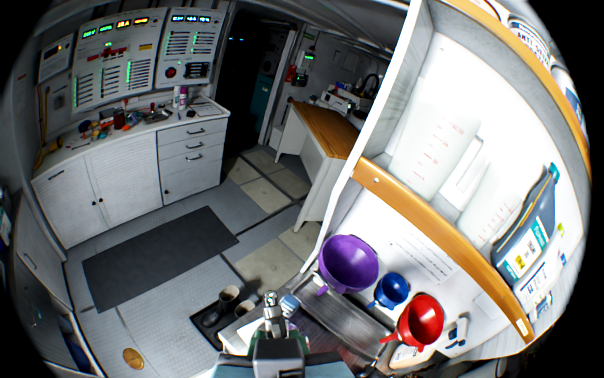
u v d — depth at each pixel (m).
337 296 0.587
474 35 0.124
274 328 0.183
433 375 0.323
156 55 1.233
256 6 1.502
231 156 2.737
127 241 1.342
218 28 1.371
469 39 0.150
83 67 0.635
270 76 2.918
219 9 1.311
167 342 0.887
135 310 0.954
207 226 1.783
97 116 1.087
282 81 2.565
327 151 1.509
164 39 1.092
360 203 0.475
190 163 1.697
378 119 0.246
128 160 1.190
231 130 3.318
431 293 0.391
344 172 0.301
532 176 0.156
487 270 0.169
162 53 1.173
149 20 0.852
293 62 2.503
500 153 0.219
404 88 0.262
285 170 2.827
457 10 0.098
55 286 0.430
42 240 0.478
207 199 2.035
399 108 0.305
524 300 0.102
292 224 2.113
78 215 0.935
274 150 3.170
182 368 0.771
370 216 0.467
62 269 0.727
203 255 1.548
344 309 0.560
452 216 0.282
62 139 0.773
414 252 0.407
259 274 1.577
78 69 0.600
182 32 1.164
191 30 1.208
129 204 1.381
